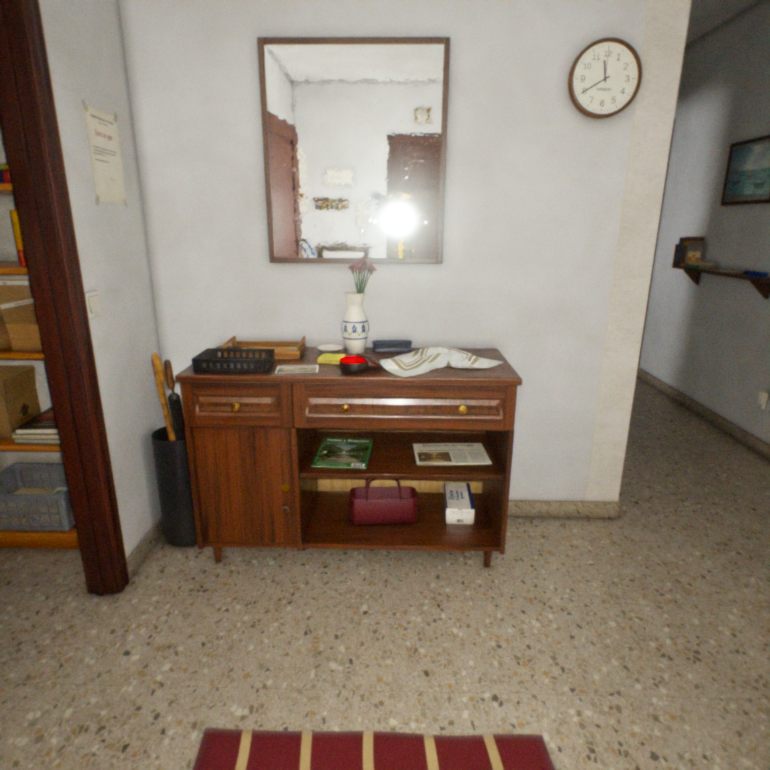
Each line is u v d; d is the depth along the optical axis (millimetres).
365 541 2091
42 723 1458
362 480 2463
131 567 2053
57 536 2201
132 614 1865
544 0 1912
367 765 1339
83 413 1762
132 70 2004
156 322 2273
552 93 1997
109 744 1401
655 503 2622
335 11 1935
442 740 1405
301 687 1575
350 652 1704
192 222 2158
